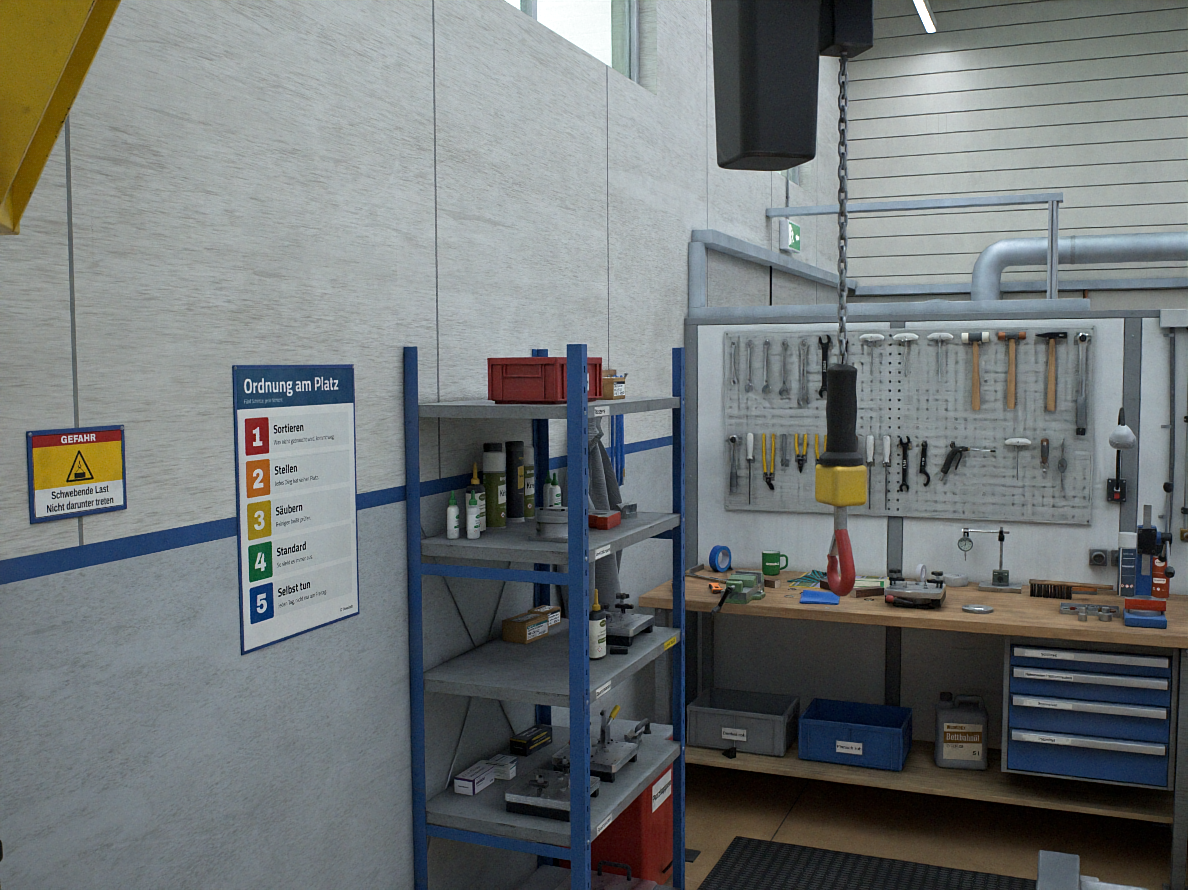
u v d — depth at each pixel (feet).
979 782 13.957
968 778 14.097
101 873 6.781
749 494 16.403
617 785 10.590
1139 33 25.412
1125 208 25.749
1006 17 26.435
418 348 10.000
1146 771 12.693
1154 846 13.851
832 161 26.687
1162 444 14.434
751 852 13.809
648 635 11.445
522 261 11.840
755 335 16.315
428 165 10.085
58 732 6.475
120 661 6.902
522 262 11.841
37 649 6.333
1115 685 12.762
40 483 6.321
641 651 10.810
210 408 7.594
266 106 8.045
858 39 4.903
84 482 6.609
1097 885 4.227
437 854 10.472
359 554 9.232
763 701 15.932
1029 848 13.867
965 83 26.885
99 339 6.704
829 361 15.937
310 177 8.532
